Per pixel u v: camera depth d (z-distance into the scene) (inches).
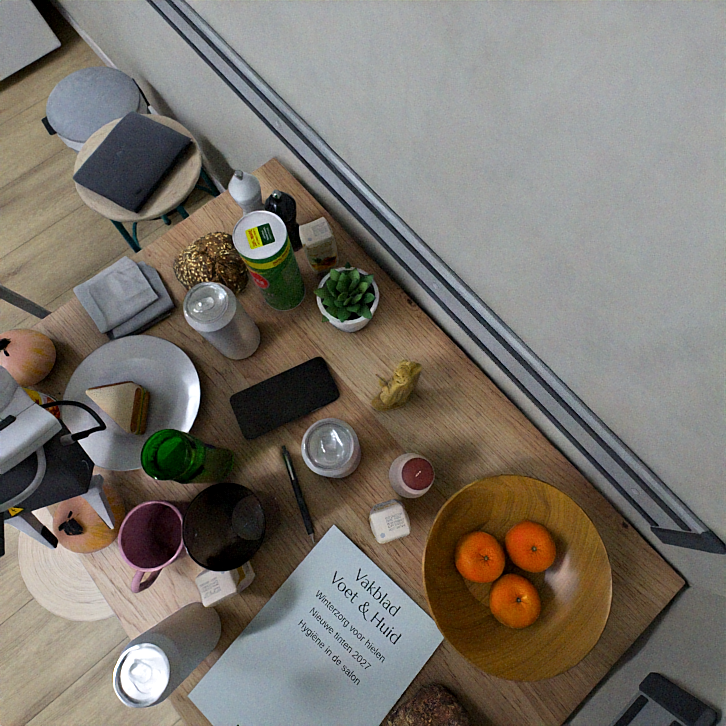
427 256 23.22
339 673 23.38
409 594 24.53
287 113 25.64
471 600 24.04
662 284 13.08
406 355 28.17
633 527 26.16
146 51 45.09
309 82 22.13
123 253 62.43
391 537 21.64
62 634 49.81
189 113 47.95
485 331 23.54
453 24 12.95
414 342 28.40
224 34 26.62
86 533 23.21
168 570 24.87
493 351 24.39
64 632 49.86
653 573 24.79
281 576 24.78
